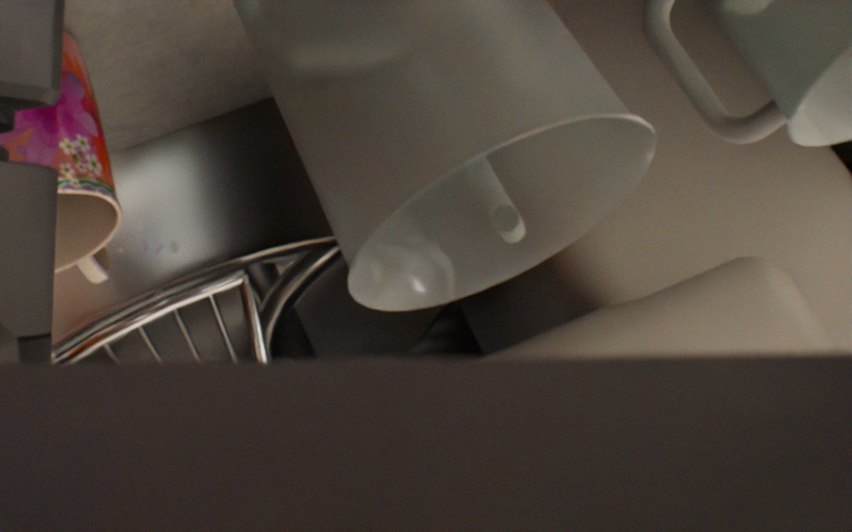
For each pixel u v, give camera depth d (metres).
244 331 1.118
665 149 0.836
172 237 0.757
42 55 0.289
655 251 0.792
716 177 0.824
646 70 0.874
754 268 0.780
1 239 0.274
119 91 0.606
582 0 0.910
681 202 0.813
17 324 0.276
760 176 0.824
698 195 0.816
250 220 0.770
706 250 0.793
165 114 0.640
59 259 0.541
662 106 0.856
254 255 0.751
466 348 1.232
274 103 0.846
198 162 0.790
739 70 0.874
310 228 0.781
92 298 0.745
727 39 0.891
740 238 0.798
